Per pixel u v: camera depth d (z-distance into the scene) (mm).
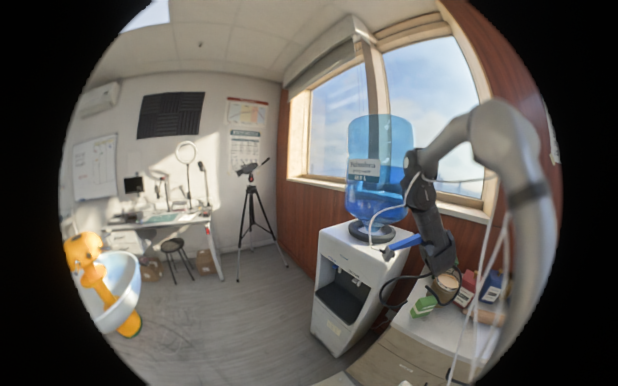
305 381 333
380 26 505
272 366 423
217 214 1564
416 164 234
